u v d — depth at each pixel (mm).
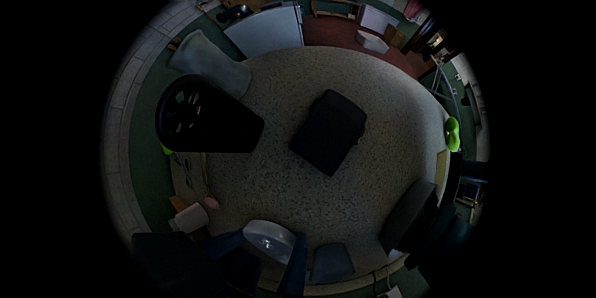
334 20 676
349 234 98
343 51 85
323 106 83
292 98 102
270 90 105
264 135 109
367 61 79
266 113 108
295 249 67
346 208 98
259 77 107
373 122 88
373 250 89
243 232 85
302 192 105
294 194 107
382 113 85
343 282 98
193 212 111
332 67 91
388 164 87
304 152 87
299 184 106
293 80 100
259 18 185
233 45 406
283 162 107
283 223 112
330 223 102
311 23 807
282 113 105
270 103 106
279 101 104
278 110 105
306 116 101
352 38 729
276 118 106
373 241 90
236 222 127
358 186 95
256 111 109
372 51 698
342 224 99
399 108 77
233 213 126
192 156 140
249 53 571
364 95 88
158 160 132
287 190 108
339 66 89
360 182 94
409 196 66
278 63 102
